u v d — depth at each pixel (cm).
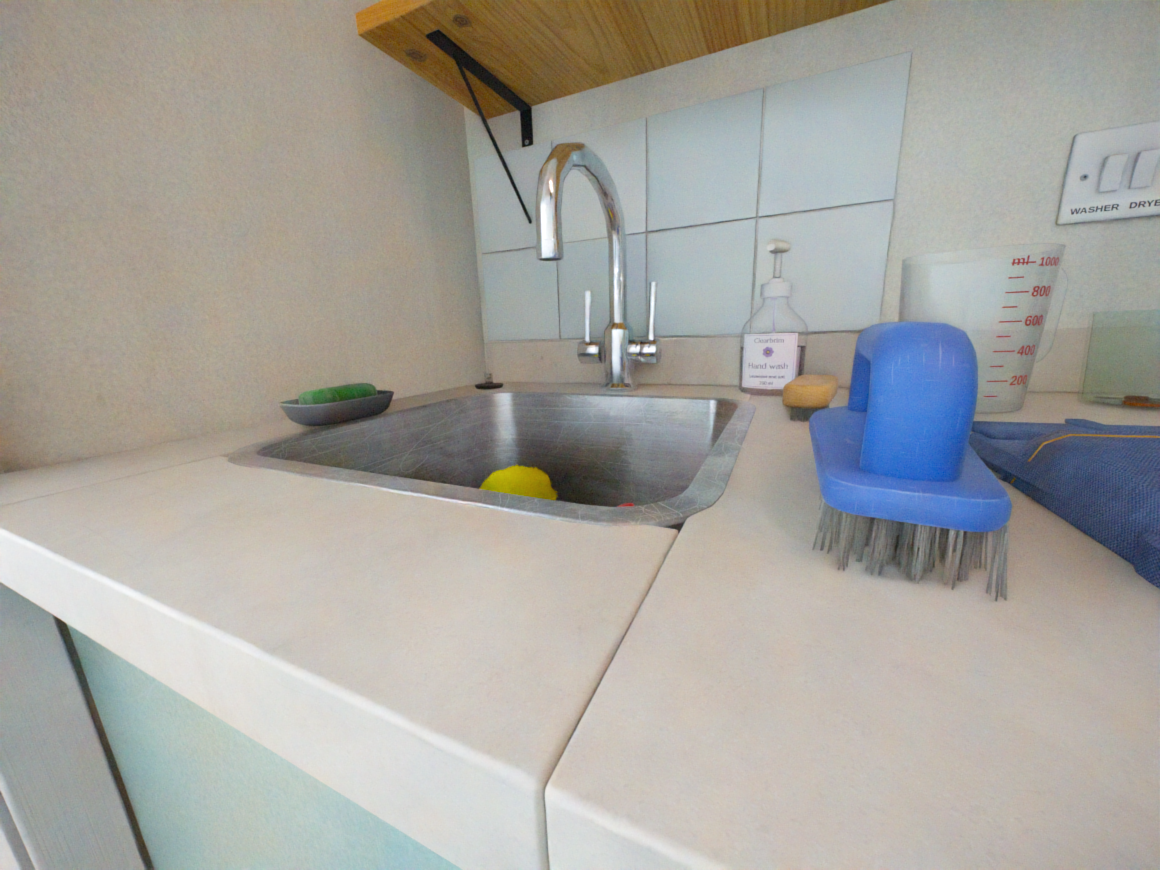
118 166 36.1
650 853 7.4
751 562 15.9
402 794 10.4
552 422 60.2
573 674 11.0
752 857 7.1
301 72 48.7
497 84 60.3
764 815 7.7
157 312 39.0
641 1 46.5
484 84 60.9
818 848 7.2
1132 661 10.8
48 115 32.6
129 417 37.8
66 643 35.3
